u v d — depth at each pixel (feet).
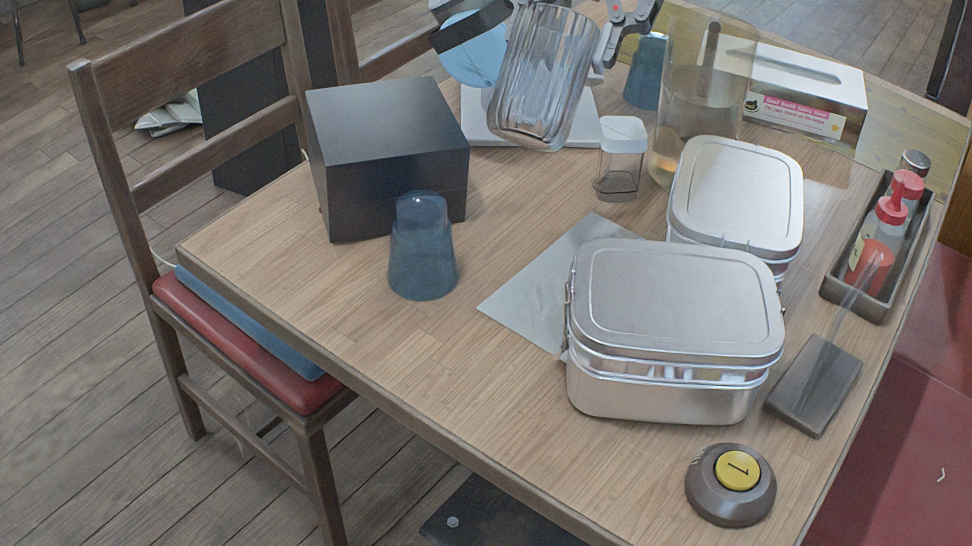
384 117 2.847
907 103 3.855
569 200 3.095
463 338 2.561
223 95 6.184
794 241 2.419
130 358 5.437
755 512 2.035
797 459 2.228
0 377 5.218
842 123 3.400
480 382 2.432
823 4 10.644
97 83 3.349
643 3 1.992
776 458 2.232
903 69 9.288
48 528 4.362
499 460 2.226
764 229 2.463
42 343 5.491
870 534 2.806
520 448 2.258
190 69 3.740
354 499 4.709
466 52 2.832
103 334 5.593
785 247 2.395
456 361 2.490
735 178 2.664
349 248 2.859
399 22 9.388
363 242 2.885
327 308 2.640
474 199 3.083
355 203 2.763
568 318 2.210
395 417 2.420
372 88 2.986
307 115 2.972
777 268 2.456
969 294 4.079
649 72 3.877
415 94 2.973
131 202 3.710
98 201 6.764
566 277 2.774
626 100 3.670
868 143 3.518
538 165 3.258
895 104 3.833
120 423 5.012
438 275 2.770
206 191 6.879
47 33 9.490
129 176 7.042
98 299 5.858
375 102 2.916
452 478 4.848
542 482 2.175
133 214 3.742
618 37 2.003
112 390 5.214
